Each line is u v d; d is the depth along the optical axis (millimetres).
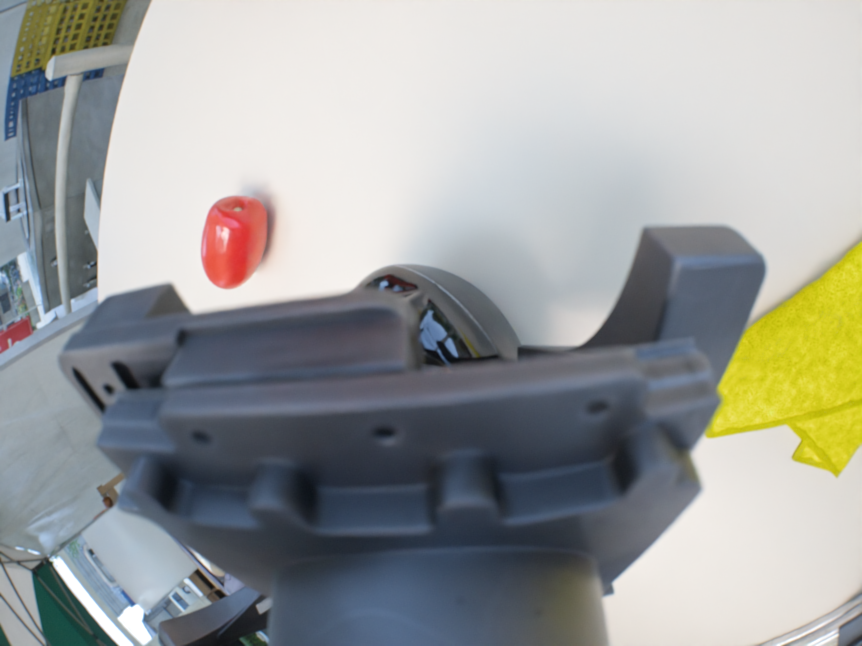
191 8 220
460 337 149
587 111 149
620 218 161
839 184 99
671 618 234
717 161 130
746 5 88
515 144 170
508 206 184
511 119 166
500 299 205
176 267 353
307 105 211
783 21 81
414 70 175
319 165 224
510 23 145
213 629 149
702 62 114
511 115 165
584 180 162
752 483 168
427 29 163
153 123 294
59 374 909
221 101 242
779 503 161
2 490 814
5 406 687
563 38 139
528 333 205
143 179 335
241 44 214
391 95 186
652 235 53
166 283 57
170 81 262
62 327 724
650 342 58
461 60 163
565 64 144
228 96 237
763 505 168
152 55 263
